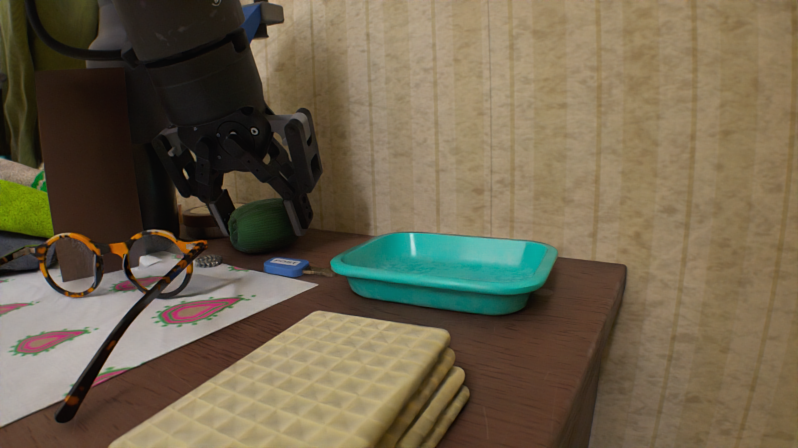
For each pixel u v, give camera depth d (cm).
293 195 36.2
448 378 16.2
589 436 36.2
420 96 39.3
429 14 37.2
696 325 30.9
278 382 13.4
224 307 27.0
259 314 26.2
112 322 24.7
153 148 37.2
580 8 30.9
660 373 32.9
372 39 40.5
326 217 47.6
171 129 36.3
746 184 27.4
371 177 43.6
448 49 37.0
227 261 37.1
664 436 33.5
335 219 47.0
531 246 31.0
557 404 16.5
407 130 40.6
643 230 31.9
